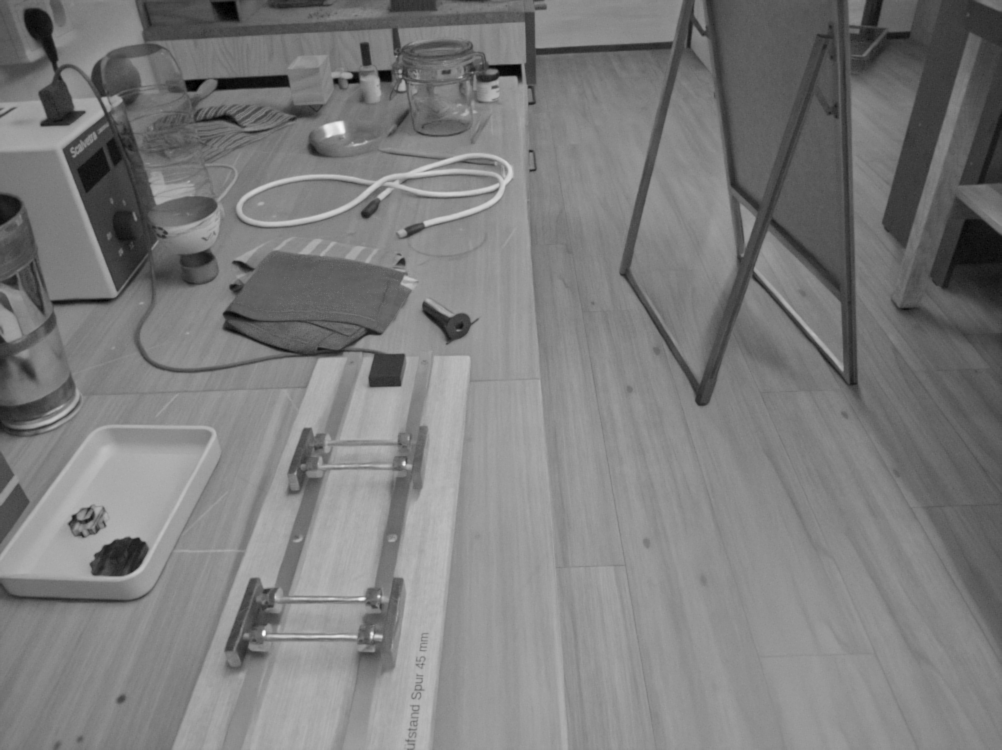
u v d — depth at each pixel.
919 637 1.280
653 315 2.077
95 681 0.396
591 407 1.803
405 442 0.485
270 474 0.515
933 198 1.875
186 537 0.473
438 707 0.376
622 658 1.275
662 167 2.936
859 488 1.558
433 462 0.500
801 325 2.003
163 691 0.390
